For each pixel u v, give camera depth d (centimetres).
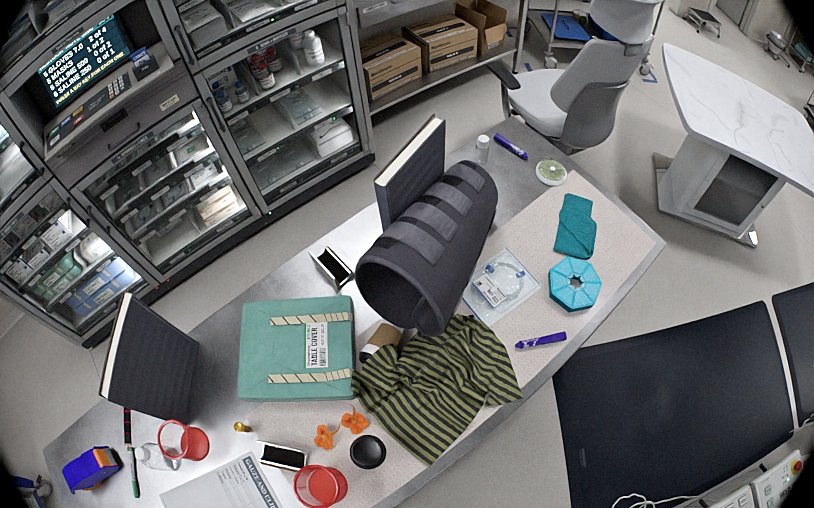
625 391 155.1
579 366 163.5
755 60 305.2
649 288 179.9
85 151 110.0
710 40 315.3
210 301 190.8
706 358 156.6
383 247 73.4
